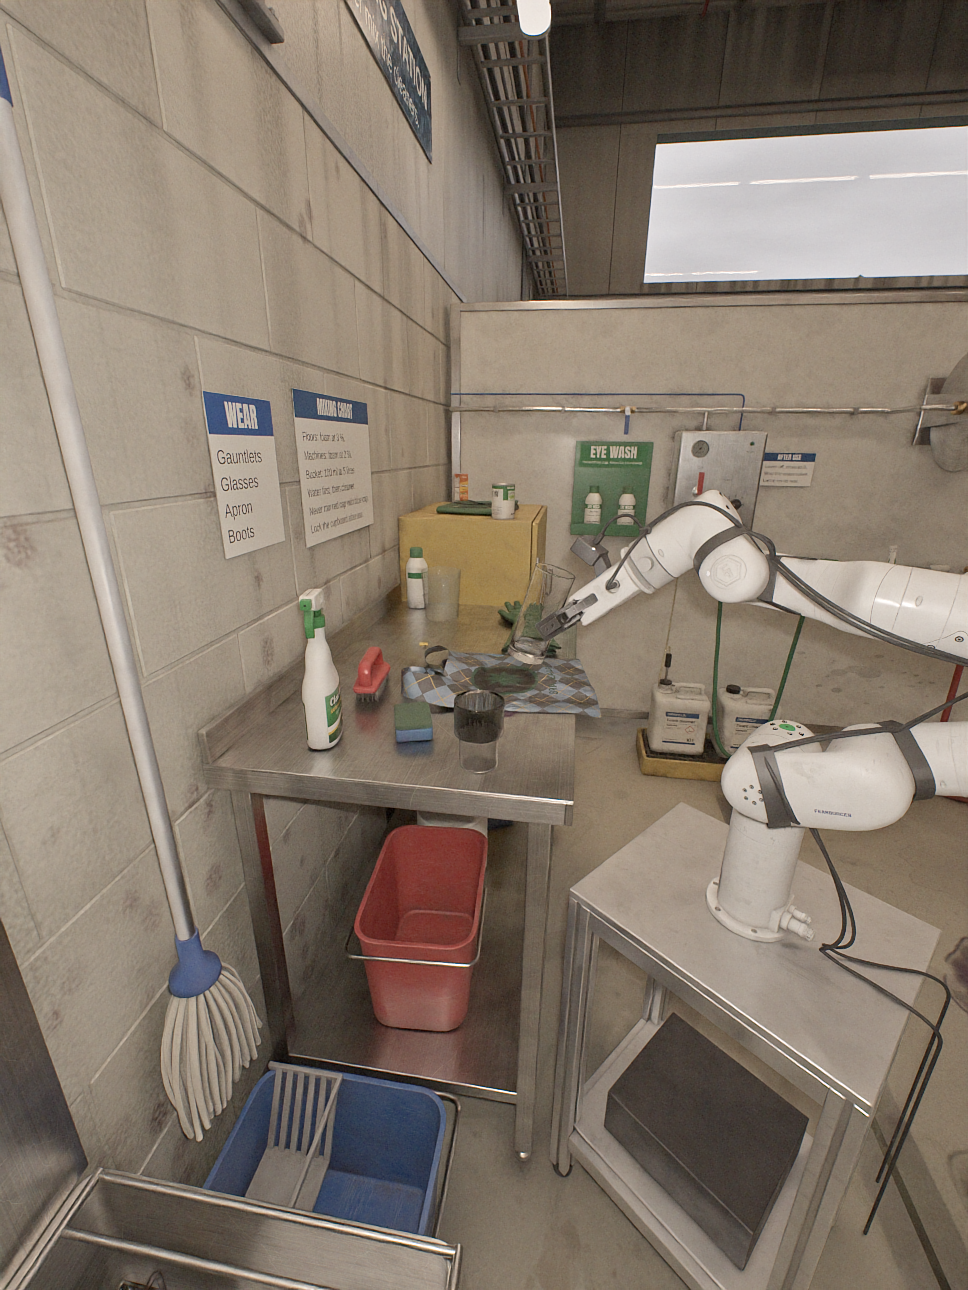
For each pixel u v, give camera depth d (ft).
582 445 7.739
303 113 3.608
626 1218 3.462
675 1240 3.030
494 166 10.362
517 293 14.817
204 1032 2.658
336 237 4.165
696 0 18.303
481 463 8.059
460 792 2.794
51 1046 2.180
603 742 9.032
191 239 2.663
